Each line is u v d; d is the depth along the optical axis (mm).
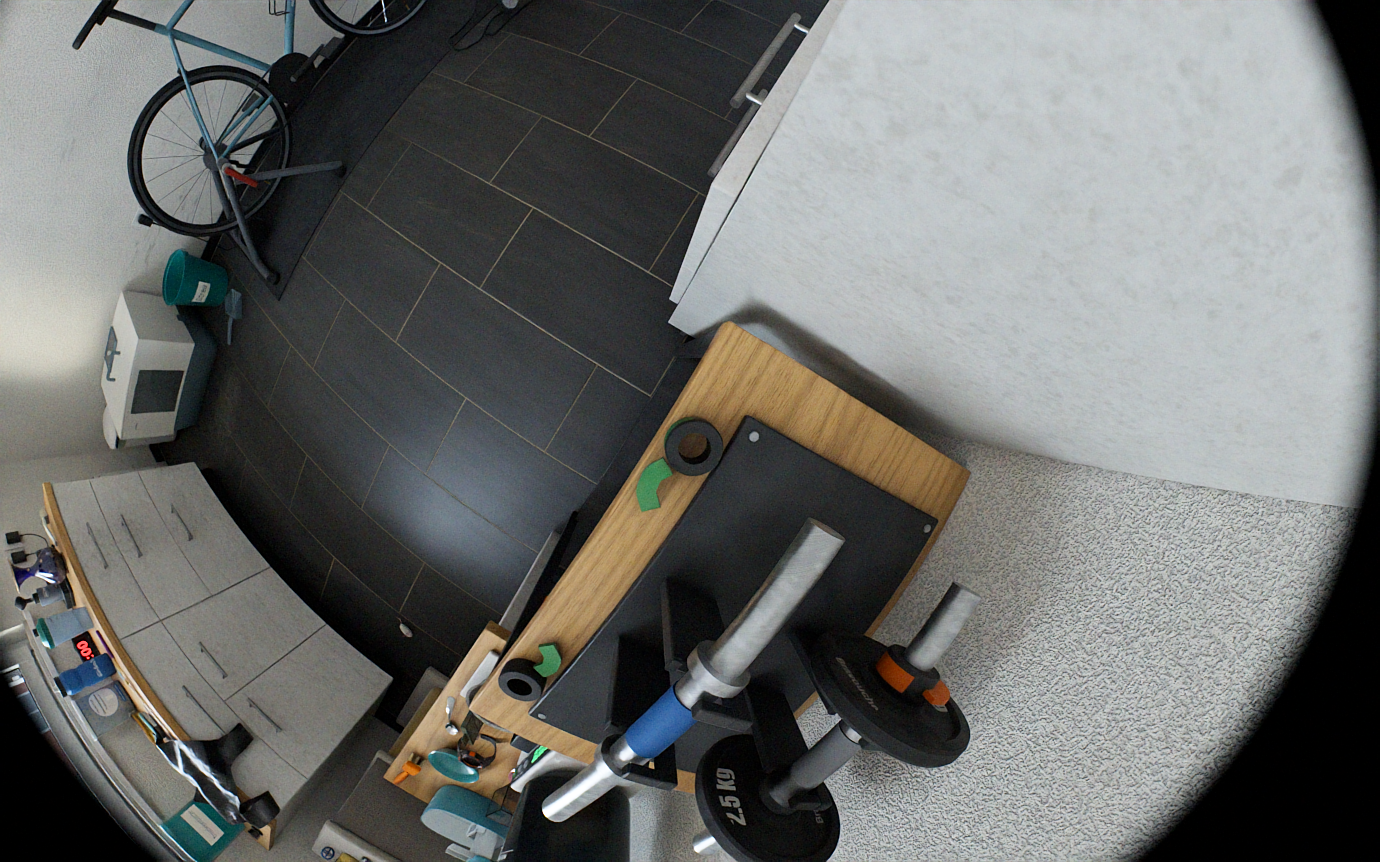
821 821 125
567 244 1077
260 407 1003
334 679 626
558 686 281
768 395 336
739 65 1169
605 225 1085
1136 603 82
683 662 191
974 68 65
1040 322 124
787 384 337
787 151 148
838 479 313
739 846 101
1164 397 80
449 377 1026
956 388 253
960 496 320
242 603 607
